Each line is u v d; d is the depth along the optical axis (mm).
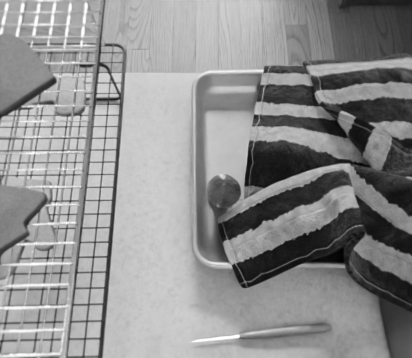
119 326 407
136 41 1520
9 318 410
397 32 1538
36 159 479
